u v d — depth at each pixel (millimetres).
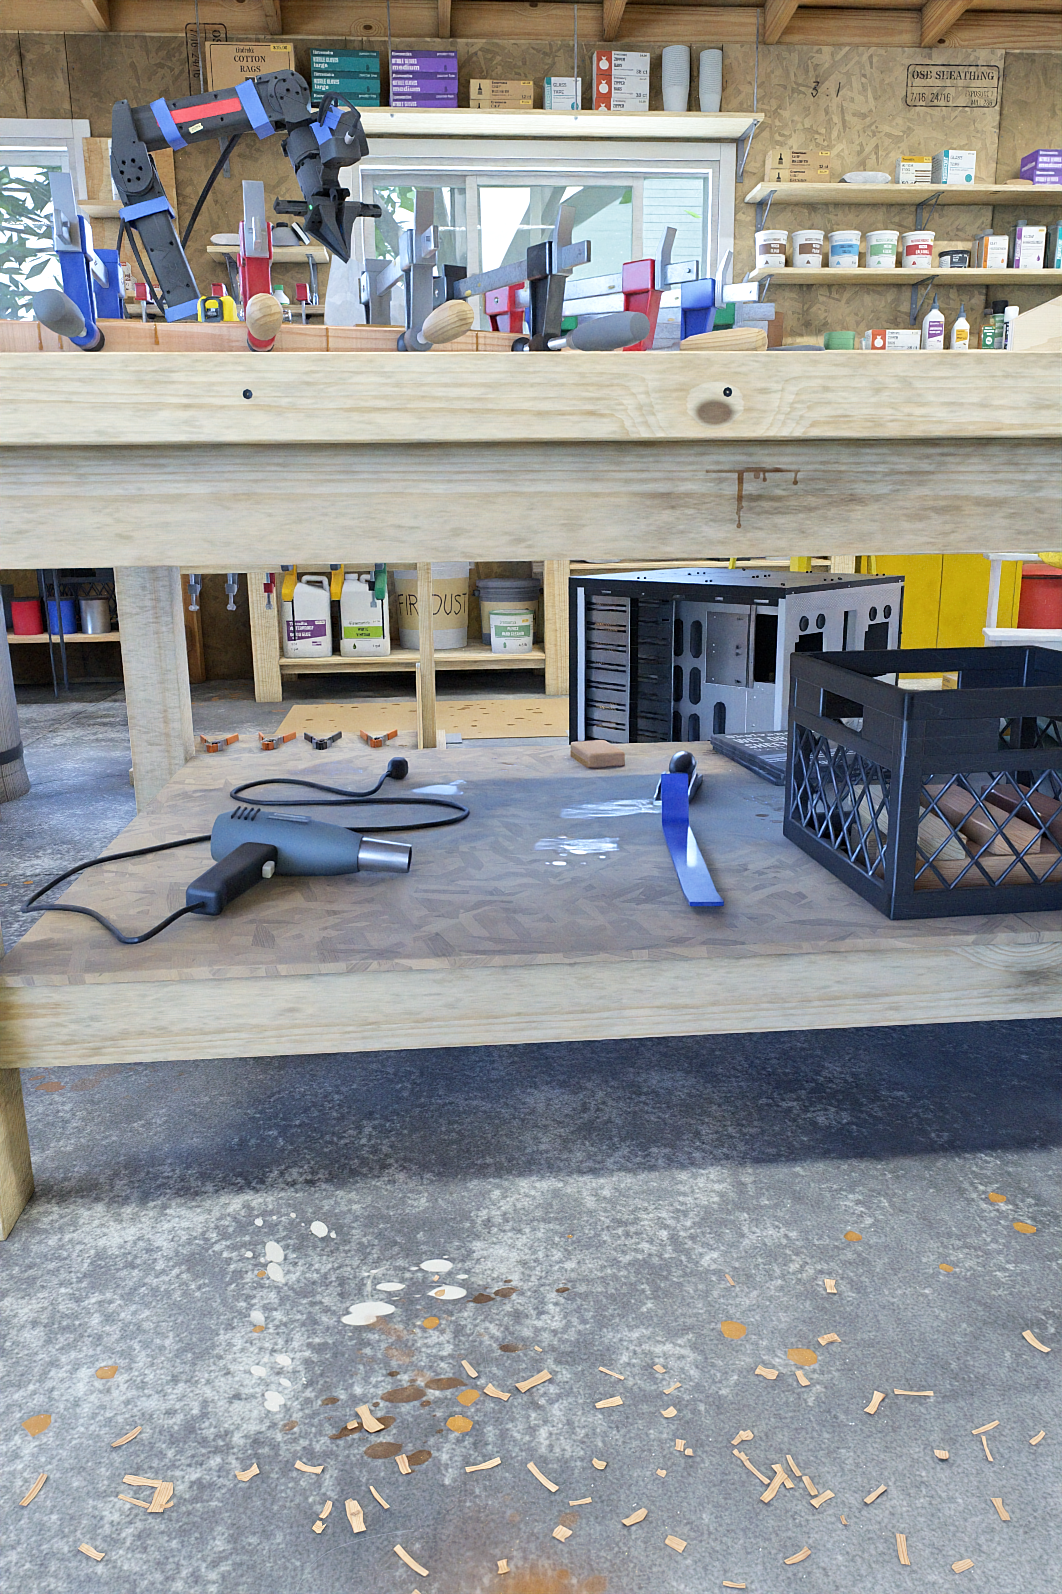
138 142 1669
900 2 4396
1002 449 996
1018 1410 910
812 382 914
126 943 1175
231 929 1217
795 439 958
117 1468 866
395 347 1126
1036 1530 805
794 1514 820
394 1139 1310
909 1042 1528
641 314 1024
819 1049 1511
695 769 1796
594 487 975
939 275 4474
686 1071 1457
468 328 959
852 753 1893
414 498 965
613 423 909
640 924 1218
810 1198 1190
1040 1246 1109
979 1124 1326
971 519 1008
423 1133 1321
